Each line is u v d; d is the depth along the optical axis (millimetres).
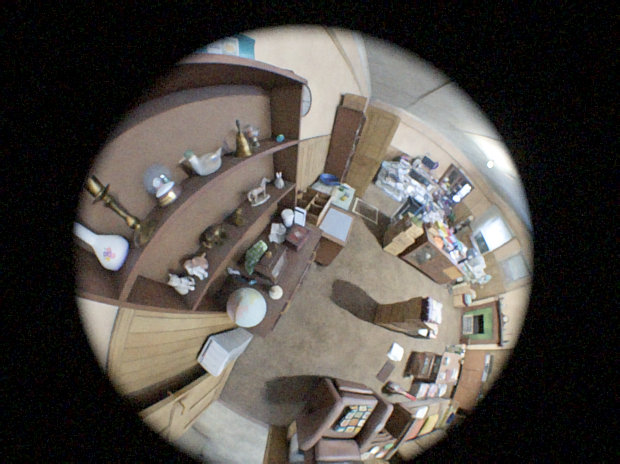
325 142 1025
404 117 1425
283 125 349
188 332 446
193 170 228
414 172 2531
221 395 715
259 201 526
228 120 205
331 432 377
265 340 1200
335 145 1131
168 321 305
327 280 1617
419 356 939
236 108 188
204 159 182
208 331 651
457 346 772
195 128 143
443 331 1212
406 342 1207
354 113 685
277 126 359
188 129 129
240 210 404
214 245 412
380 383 927
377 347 1206
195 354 521
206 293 530
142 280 163
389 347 1194
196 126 141
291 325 1318
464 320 1181
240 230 452
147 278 192
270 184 612
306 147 779
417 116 1104
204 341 619
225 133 235
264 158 481
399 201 2804
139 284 142
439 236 1238
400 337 1255
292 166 540
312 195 1081
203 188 198
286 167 558
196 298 313
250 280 695
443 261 1212
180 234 290
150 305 138
